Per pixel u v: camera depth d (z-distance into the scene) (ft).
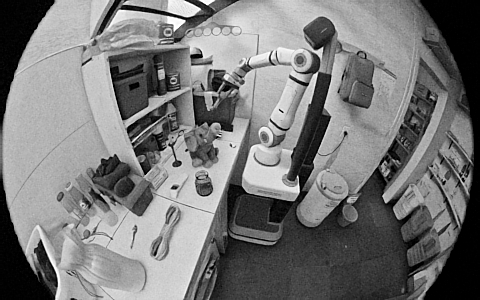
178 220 1.589
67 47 0.527
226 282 2.963
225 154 2.749
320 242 3.882
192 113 3.244
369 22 1.446
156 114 2.656
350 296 1.943
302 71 1.401
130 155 1.647
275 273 3.186
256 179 2.281
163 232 1.328
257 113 3.919
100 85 1.036
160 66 1.995
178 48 2.141
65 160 0.984
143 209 1.591
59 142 0.860
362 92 2.189
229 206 5.155
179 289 0.936
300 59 1.327
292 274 3.103
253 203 4.317
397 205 4.032
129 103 1.468
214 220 1.692
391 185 4.595
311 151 2.164
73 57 0.704
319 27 0.796
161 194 1.911
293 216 4.833
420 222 1.989
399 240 2.831
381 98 2.522
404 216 3.376
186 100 3.062
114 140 1.558
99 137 1.608
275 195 2.245
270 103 3.657
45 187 0.596
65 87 0.772
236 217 3.904
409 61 1.386
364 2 1.114
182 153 2.705
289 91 1.698
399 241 2.792
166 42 1.754
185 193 1.978
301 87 1.565
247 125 3.747
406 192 3.579
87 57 0.828
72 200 1.070
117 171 1.419
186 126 3.462
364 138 3.413
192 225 1.594
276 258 3.590
